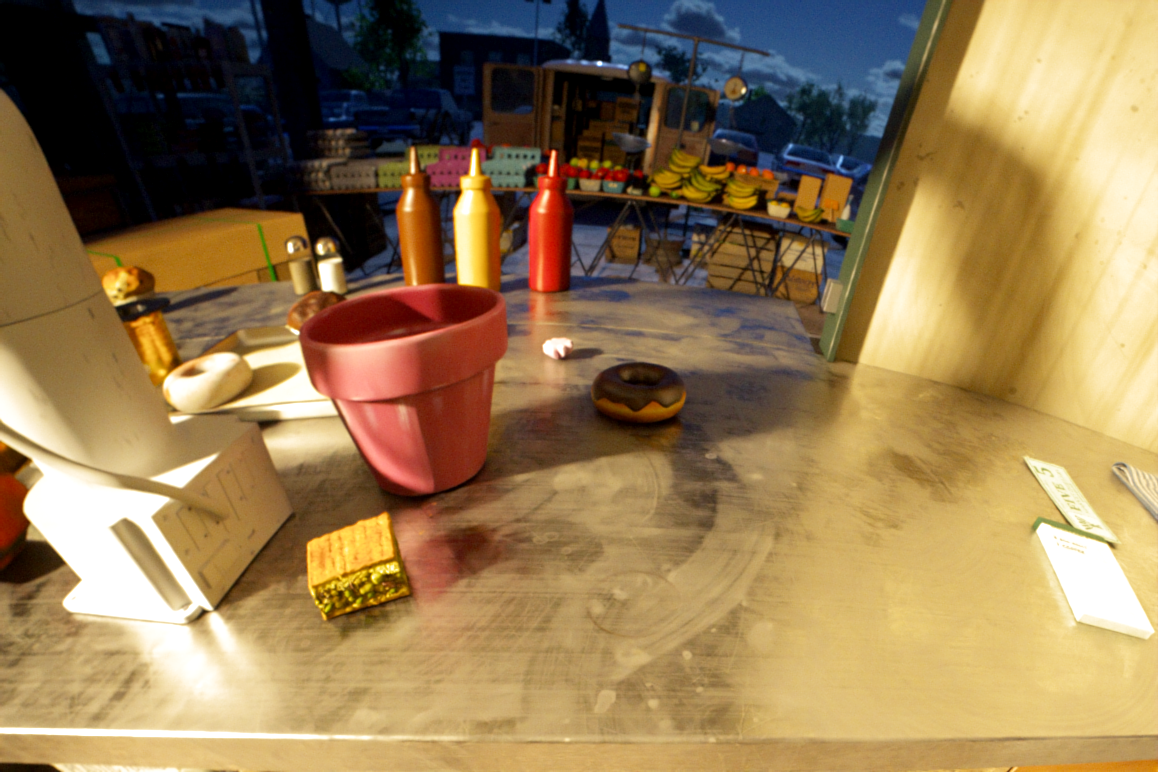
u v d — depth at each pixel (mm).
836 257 5766
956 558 447
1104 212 523
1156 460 851
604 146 5112
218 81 1123
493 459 370
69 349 116
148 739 179
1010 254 573
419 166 434
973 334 670
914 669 356
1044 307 640
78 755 170
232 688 209
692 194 2508
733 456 450
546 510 351
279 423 333
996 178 487
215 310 432
